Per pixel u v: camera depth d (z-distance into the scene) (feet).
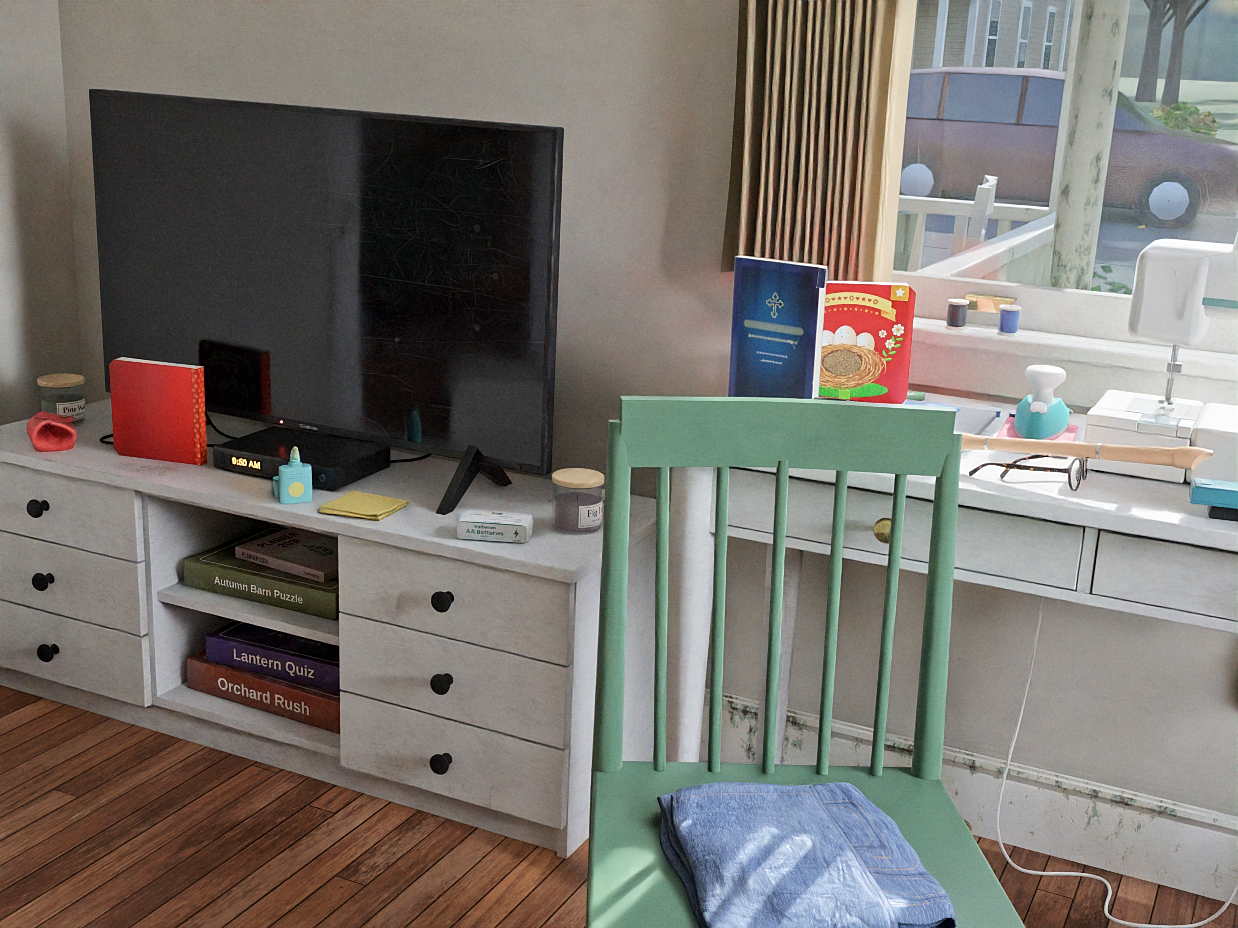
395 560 7.605
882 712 5.481
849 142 7.249
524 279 7.650
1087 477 6.071
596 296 8.386
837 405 5.309
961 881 4.838
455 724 7.684
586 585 7.332
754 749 8.568
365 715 7.943
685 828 4.911
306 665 8.455
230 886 7.280
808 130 7.344
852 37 7.158
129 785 8.201
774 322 6.481
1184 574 5.662
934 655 5.435
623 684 5.432
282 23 8.888
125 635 8.612
